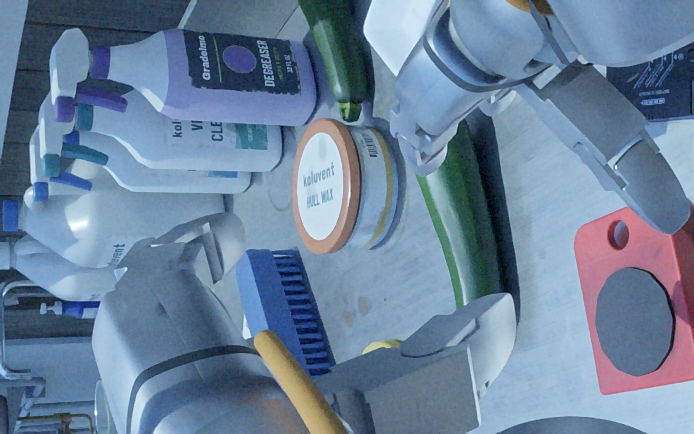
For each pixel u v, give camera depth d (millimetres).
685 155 446
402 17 675
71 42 792
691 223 442
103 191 1074
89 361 2451
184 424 183
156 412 188
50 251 1215
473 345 240
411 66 350
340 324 827
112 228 1070
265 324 851
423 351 227
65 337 2155
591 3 225
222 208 1147
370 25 679
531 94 336
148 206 1096
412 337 238
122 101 792
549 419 150
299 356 834
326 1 786
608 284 467
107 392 223
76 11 1157
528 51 281
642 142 331
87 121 879
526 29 268
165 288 229
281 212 969
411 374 216
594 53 240
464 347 225
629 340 450
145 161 911
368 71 783
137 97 902
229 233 316
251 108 852
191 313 214
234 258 318
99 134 981
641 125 326
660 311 431
